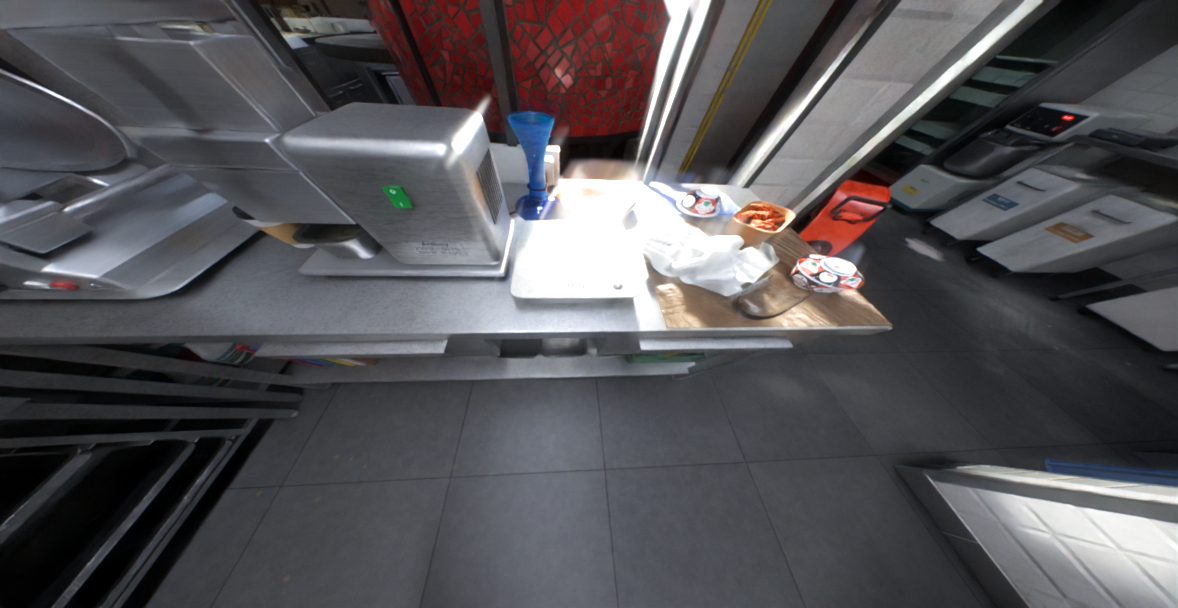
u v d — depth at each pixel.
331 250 0.415
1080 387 1.327
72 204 0.337
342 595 0.733
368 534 0.818
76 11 0.184
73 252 0.329
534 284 0.405
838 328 0.440
